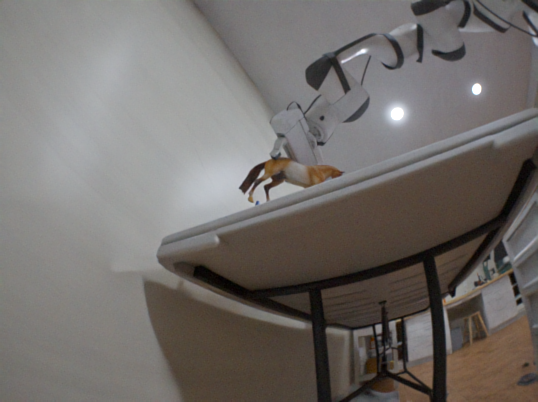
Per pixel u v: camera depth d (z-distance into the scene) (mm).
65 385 87
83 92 281
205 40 897
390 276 438
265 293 429
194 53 765
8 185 119
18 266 112
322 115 485
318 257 339
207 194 623
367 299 582
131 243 347
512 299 1223
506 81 909
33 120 167
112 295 263
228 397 354
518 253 518
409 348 1838
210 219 600
